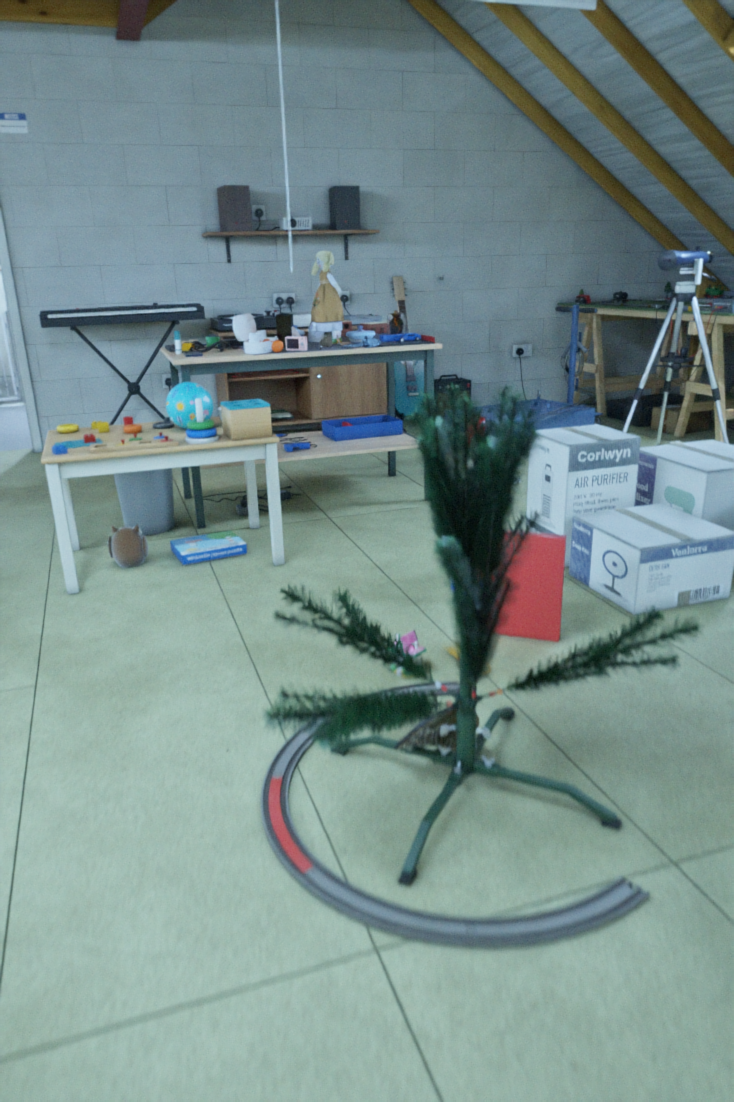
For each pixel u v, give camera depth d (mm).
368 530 3461
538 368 6127
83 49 4543
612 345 6267
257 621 2598
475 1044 1172
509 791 1730
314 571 3012
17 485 4364
